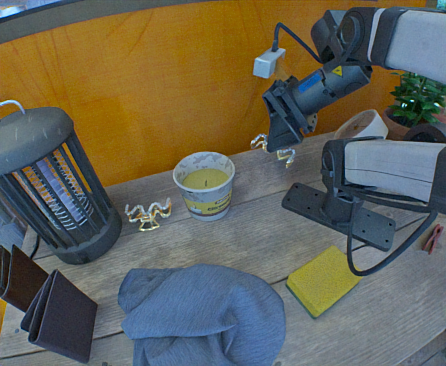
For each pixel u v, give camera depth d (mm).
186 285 299
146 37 433
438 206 174
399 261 339
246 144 691
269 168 522
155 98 521
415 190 208
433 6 550
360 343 263
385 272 328
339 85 311
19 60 376
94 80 452
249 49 512
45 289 227
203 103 567
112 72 455
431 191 181
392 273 326
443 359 835
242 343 267
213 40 477
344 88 312
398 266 333
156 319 271
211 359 244
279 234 394
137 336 262
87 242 348
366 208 421
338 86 312
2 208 393
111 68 449
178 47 465
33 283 279
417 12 172
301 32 518
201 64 503
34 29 353
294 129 375
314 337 276
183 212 443
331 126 751
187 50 475
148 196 479
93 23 385
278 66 346
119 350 275
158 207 423
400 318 278
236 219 423
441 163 171
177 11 419
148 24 418
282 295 320
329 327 282
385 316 283
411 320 273
